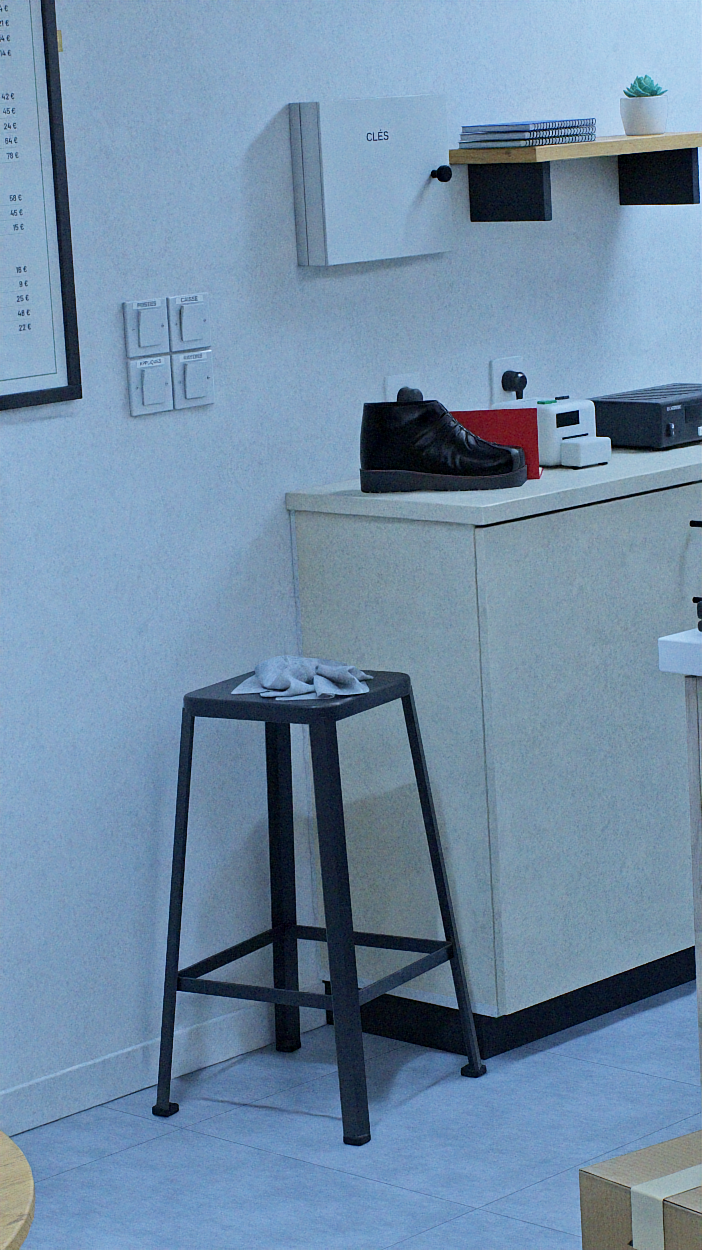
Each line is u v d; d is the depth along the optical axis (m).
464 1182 4.628
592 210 5.767
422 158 5.337
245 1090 5.099
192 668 5.149
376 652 5.191
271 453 5.239
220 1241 4.449
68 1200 4.645
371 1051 5.263
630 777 5.299
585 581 5.177
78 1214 4.585
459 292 5.532
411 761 5.175
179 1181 4.698
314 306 5.283
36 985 4.965
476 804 5.091
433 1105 4.975
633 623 5.273
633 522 5.253
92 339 4.944
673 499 5.323
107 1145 4.874
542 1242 4.378
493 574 5.016
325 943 5.382
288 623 5.297
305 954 5.387
